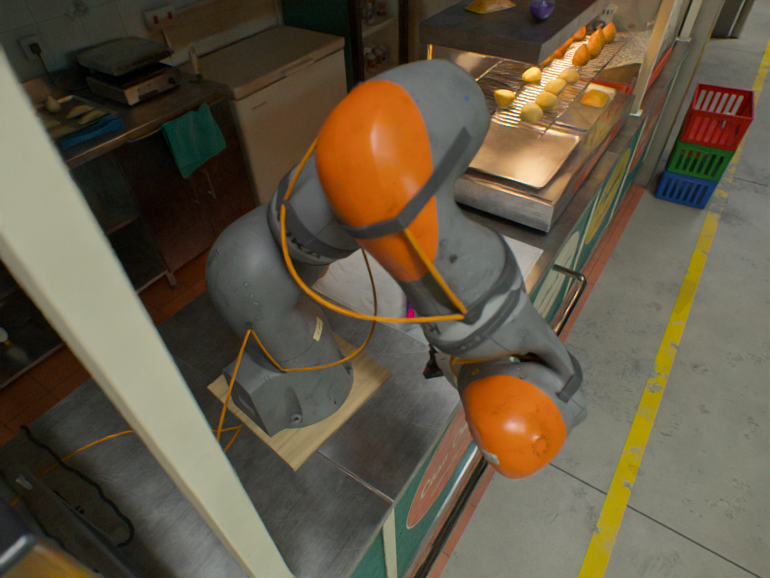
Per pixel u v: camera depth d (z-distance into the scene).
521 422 0.594
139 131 2.099
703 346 2.296
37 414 2.132
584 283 1.381
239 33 3.079
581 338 2.350
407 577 1.524
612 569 1.642
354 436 1.009
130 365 0.318
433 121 0.443
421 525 1.432
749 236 2.857
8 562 0.335
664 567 1.642
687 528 1.727
